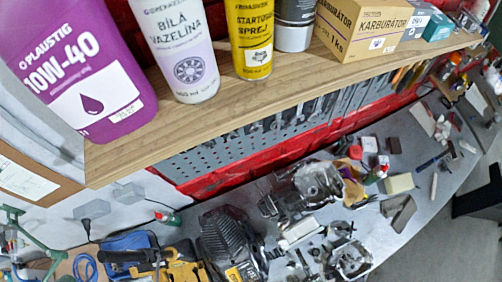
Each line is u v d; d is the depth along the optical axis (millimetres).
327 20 258
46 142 271
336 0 218
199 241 811
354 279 739
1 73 128
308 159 1044
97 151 229
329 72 267
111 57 148
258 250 808
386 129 1100
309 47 290
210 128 236
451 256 1409
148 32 153
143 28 150
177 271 789
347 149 1057
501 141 1933
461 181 922
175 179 633
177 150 240
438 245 1498
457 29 339
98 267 806
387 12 201
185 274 784
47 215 473
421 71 588
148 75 280
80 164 374
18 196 311
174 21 147
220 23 294
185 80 211
